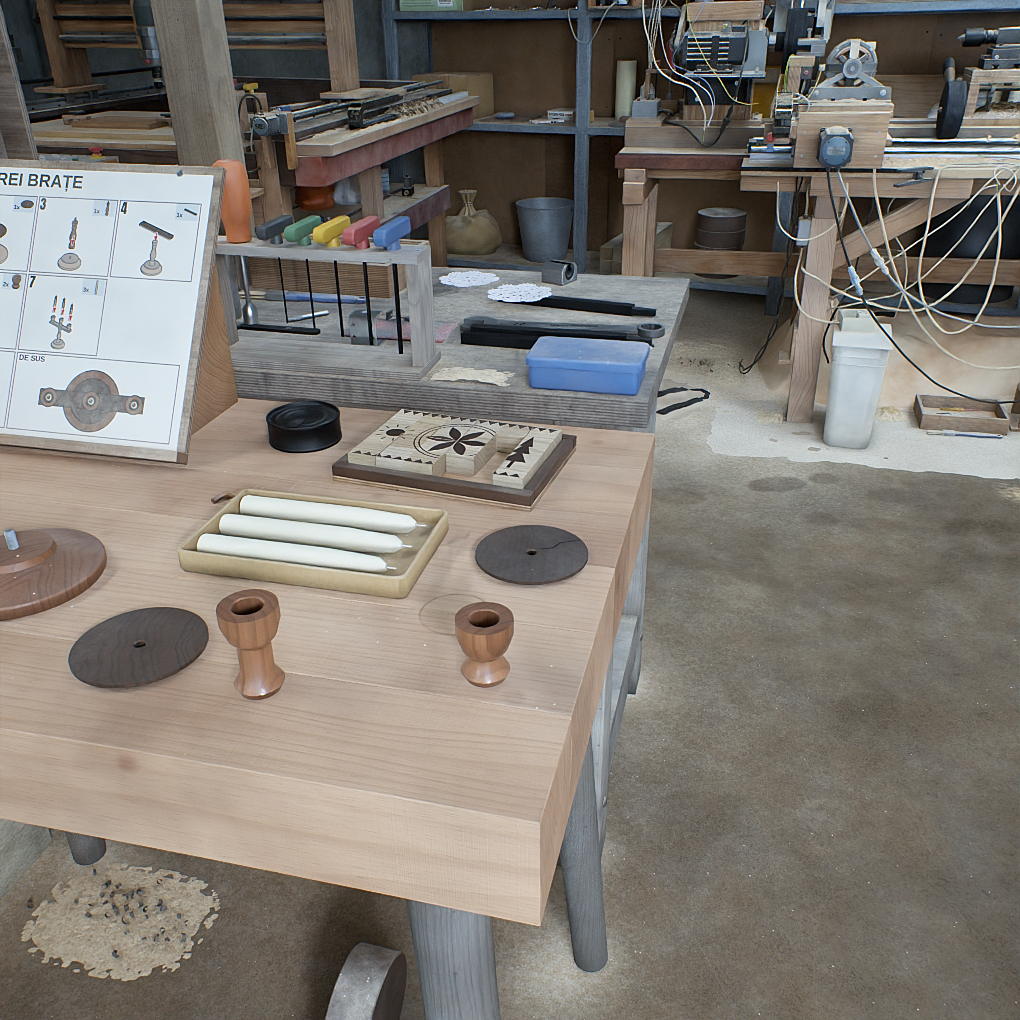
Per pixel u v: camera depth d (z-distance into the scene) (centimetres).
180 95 154.7
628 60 447.1
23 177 108.5
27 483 99.5
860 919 150.1
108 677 69.5
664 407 337.3
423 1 443.2
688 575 239.3
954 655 209.1
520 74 475.4
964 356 347.1
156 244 104.1
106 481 99.6
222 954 146.3
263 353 131.9
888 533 256.6
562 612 77.0
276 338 141.7
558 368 119.0
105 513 93.3
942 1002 138.0
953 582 234.9
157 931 149.6
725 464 296.1
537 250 475.8
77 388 104.8
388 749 63.2
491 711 66.4
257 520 86.5
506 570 81.7
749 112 334.7
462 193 489.2
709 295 464.9
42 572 79.6
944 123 307.2
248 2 349.7
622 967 143.1
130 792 65.6
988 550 248.1
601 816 154.3
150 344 103.3
